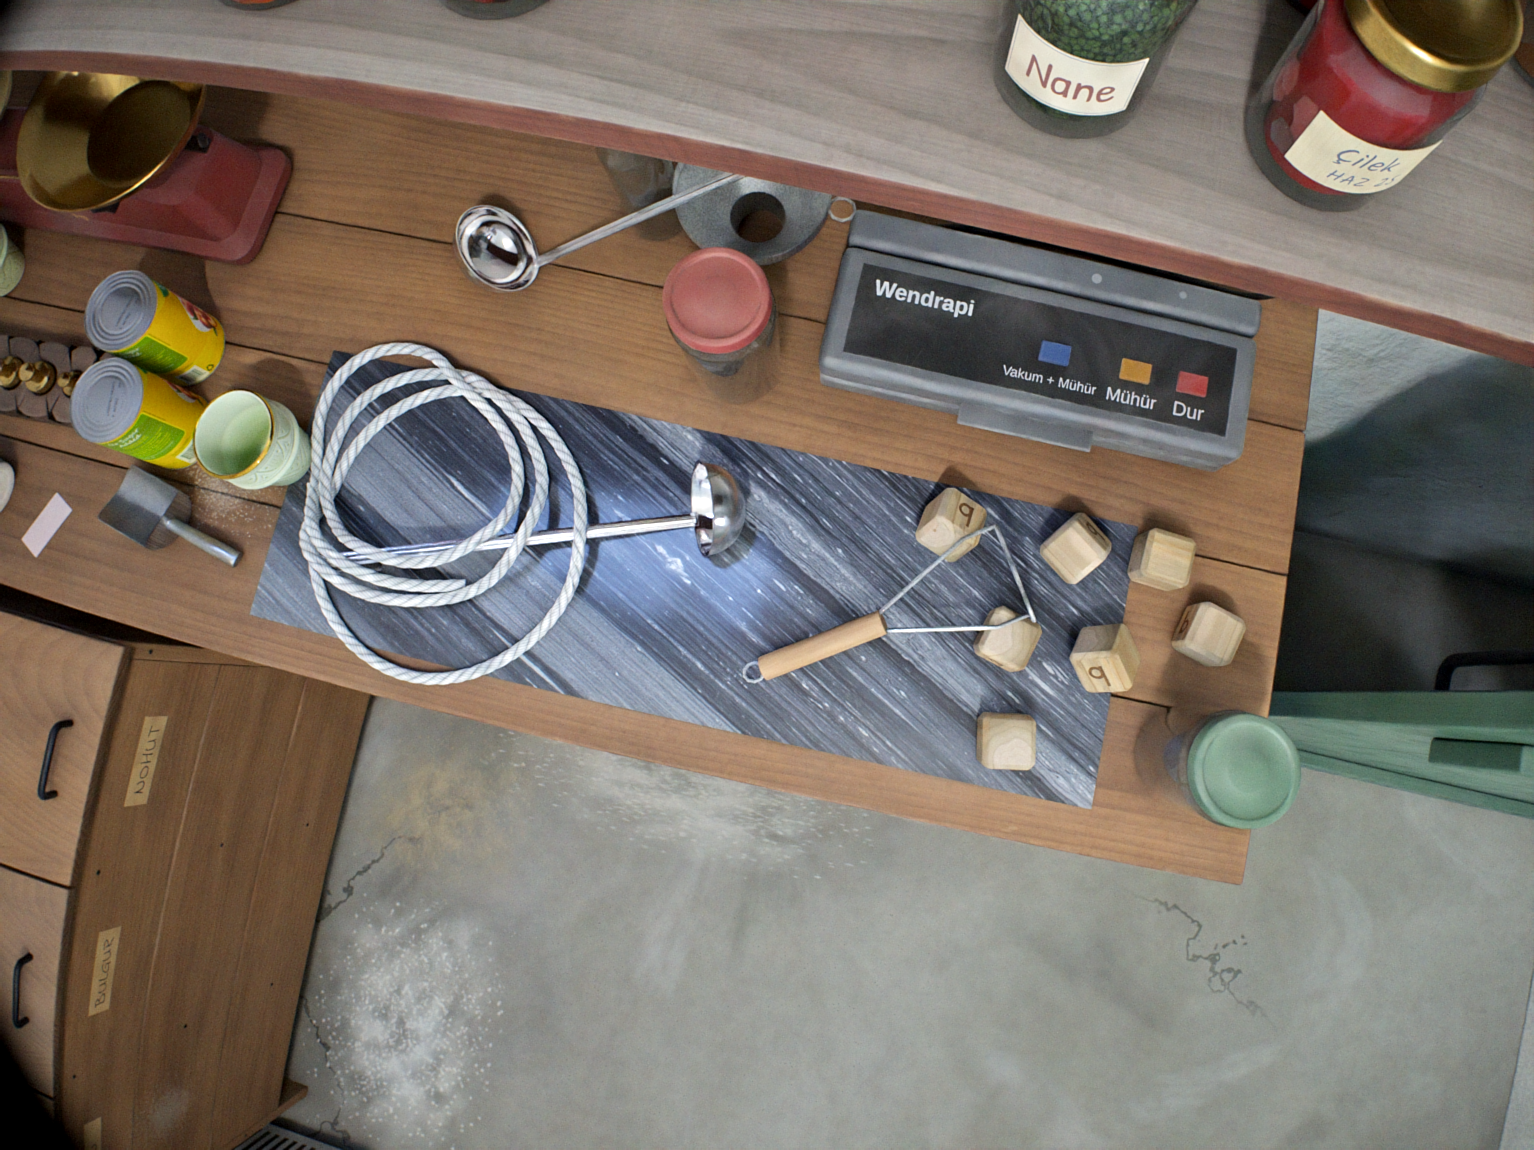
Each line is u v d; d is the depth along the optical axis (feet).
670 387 2.697
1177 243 1.287
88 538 2.516
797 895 5.176
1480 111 1.363
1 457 2.541
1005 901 5.230
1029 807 2.535
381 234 2.737
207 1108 3.797
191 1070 3.660
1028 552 2.661
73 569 2.497
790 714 2.542
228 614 2.505
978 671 2.591
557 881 5.115
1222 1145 5.030
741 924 5.130
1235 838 2.548
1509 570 5.515
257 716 3.906
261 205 2.656
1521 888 5.388
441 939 5.015
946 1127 4.982
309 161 2.771
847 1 1.331
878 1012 5.082
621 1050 4.964
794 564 2.618
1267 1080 5.111
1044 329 2.546
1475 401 3.349
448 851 5.107
